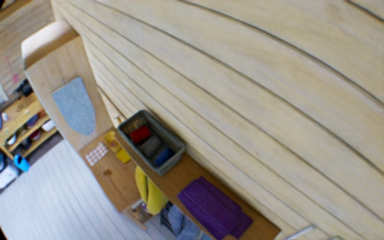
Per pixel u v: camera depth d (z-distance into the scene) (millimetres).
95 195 2449
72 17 1296
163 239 2207
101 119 1966
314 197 499
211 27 430
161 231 2271
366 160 332
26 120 2268
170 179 864
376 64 236
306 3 264
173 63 615
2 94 1997
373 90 260
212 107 601
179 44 542
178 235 1392
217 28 420
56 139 2926
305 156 448
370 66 245
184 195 802
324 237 565
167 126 940
